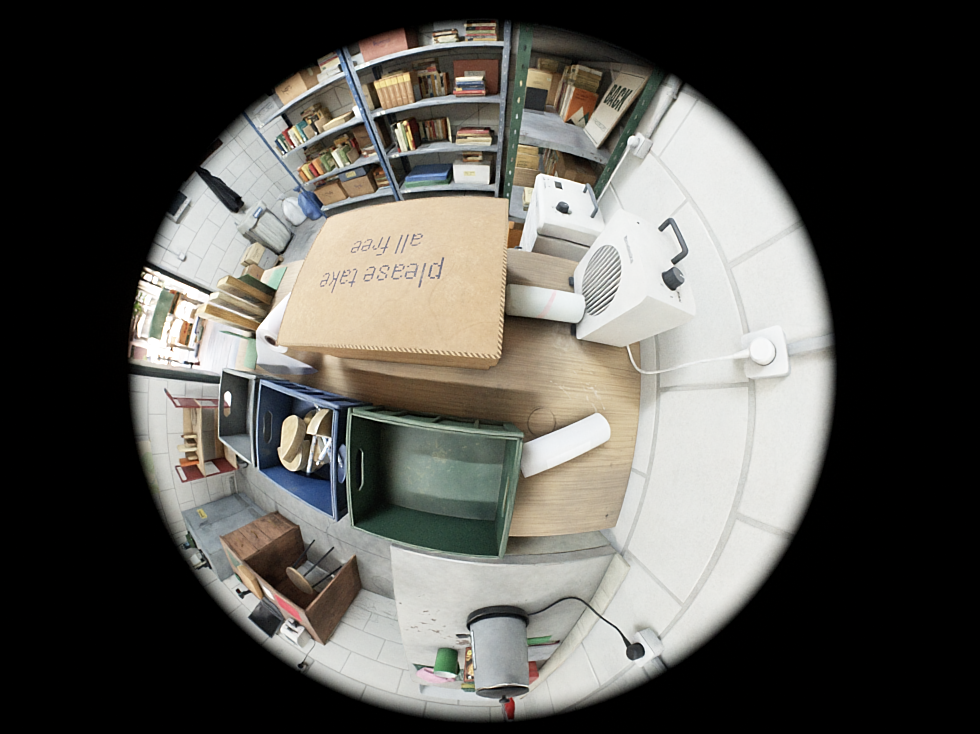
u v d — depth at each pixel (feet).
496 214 0.825
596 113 0.941
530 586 0.924
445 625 0.831
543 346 1.312
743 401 0.441
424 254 0.788
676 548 0.537
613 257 0.822
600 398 1.260
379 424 1.174
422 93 1.635
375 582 3.249
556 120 1.374
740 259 0.384
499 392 1.270
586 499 1.154
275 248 4.358
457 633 0.808
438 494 1.136
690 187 0.527
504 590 0.921
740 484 0.340
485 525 1.043
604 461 1.194
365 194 4.453
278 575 1.839
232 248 2.773
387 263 0.784
